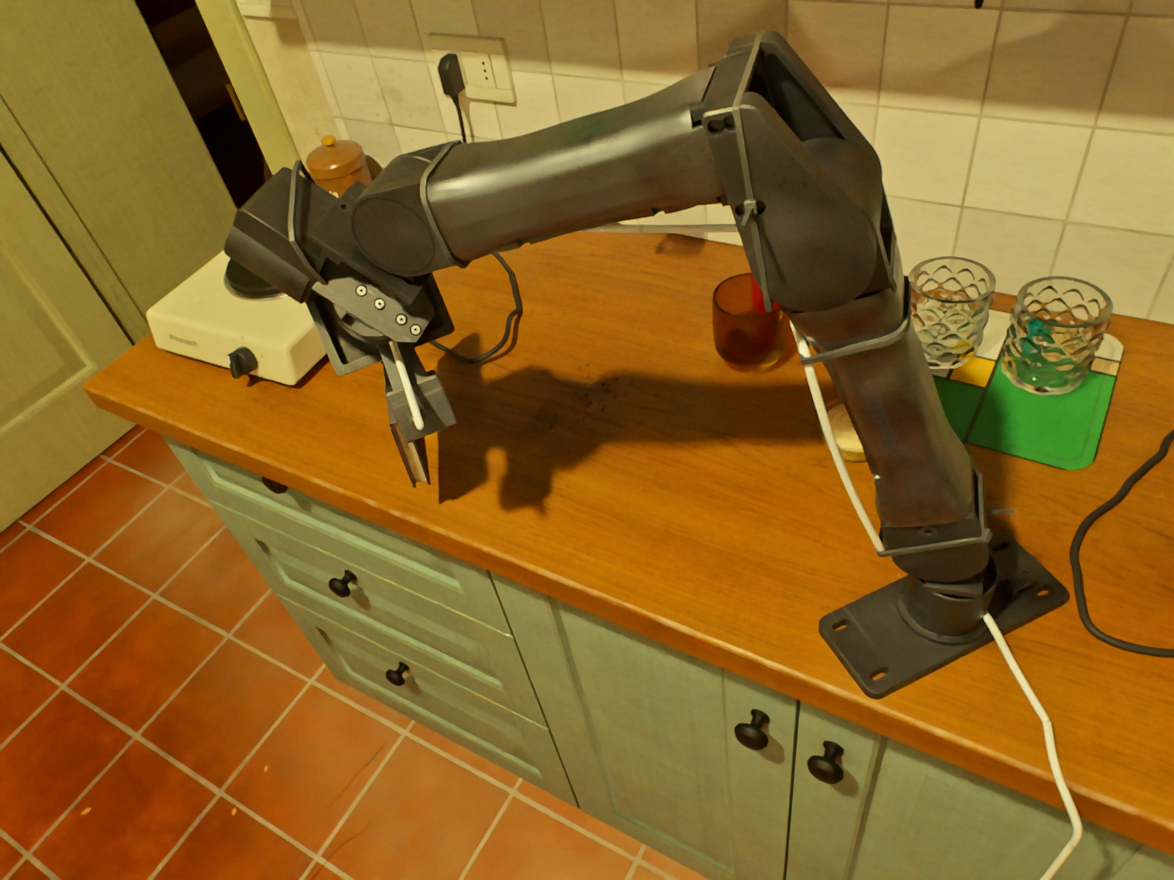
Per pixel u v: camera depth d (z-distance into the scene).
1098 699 0.610
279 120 1.361
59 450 2.249
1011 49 0.770
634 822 1.302
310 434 0.932
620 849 1.439
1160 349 0.846
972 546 0.566
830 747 0.786
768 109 0.384
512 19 1.013
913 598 0.642
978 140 0.839
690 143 0.410
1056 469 0.760
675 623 0.703
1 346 2.055
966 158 0.857
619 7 0.934
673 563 0.745
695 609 0.709
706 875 1.292
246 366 0.972
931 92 0.830
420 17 1.079
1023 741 0.597
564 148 0.443
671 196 0.437
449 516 0.820
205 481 1.199
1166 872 0.657
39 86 2.002
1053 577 0.673
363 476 0.874
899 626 0.661
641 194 0.442
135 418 1.034
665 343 0.958
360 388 0.977
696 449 0.837
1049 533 0.714
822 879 1.050
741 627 0.691
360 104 1.241
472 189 0.469
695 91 0.414
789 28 0.857
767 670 0.671
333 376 0.999
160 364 1.065
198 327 1.006
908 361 0.481
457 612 1.053
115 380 1.054
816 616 0.689
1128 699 0.608
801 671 0.657
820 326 0.467
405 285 0.544
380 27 1.123
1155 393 0.807
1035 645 0.646
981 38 0.776
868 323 0.457
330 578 1.232
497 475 0.849
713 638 0.688
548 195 0.458
